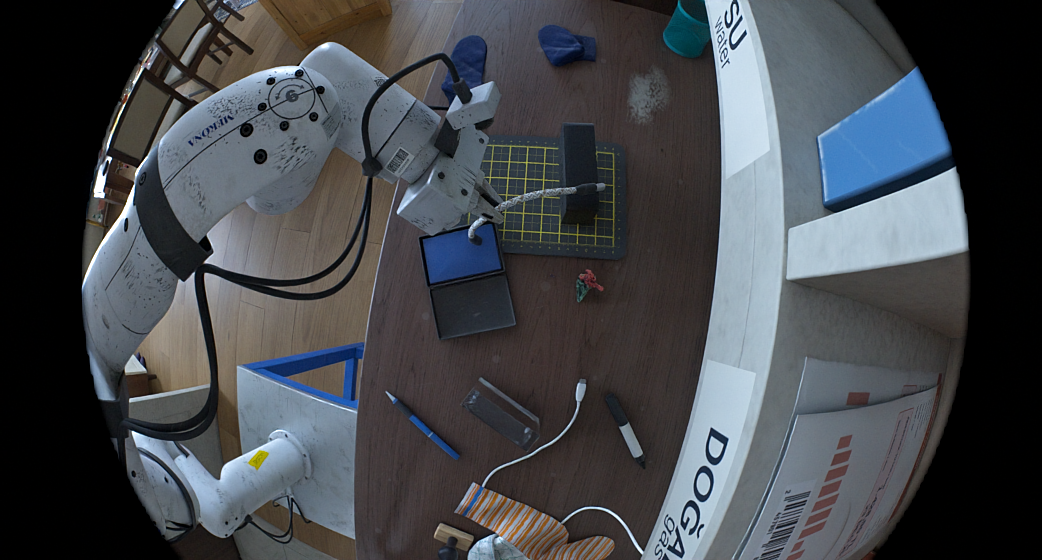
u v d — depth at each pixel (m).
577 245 0.468
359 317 1.226
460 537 0.420
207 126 0.108
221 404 1.196
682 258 0.469
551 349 0.462
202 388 1.091
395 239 0.475
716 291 0.120
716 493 0.084
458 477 0.448
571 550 0.431
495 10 0.508
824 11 0.093
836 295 0.081
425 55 1.314
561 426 0.453
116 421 0.054
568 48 0.483
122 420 0.062
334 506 0.523
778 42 0.089
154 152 0.091
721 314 0.113
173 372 1.208
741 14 0.097
